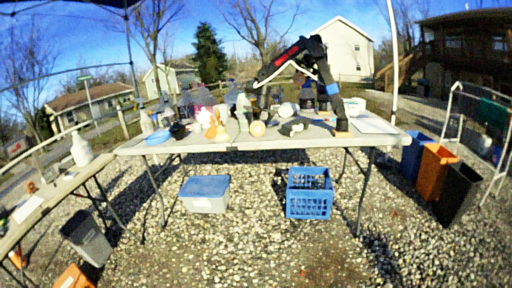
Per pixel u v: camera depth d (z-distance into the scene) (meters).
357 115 0.943
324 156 2.113
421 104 4.778
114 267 0.919
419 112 3.684
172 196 1.741
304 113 1.160
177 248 1.123
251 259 1.003
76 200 1.795
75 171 0.728
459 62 3.546
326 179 1.377
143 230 1.303
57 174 0.784
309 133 0.792
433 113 3.559
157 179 2.120
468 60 2.845
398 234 0.878
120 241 1.168
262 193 1.626
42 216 0.425
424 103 4.998
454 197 0.654
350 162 1.890
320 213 1.185
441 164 0.833
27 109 6.184
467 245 0.466
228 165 2.226
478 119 0.710
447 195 0.735
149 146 0.949
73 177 0.686
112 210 1.021
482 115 0.606
